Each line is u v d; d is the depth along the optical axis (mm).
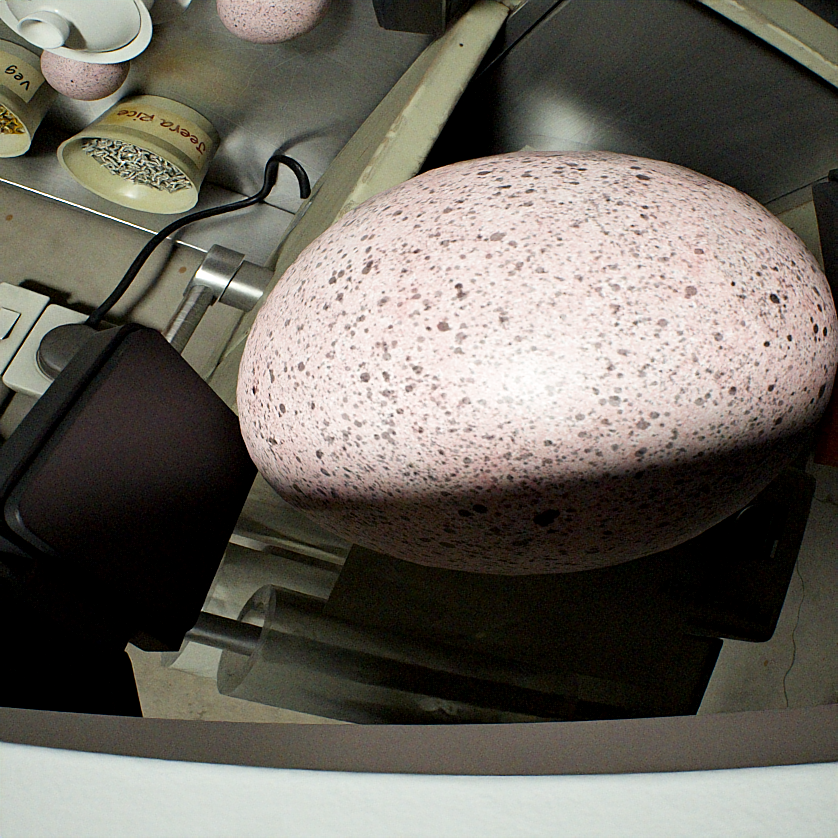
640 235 61
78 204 620
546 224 62
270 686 285
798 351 63
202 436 98
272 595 306
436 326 64
